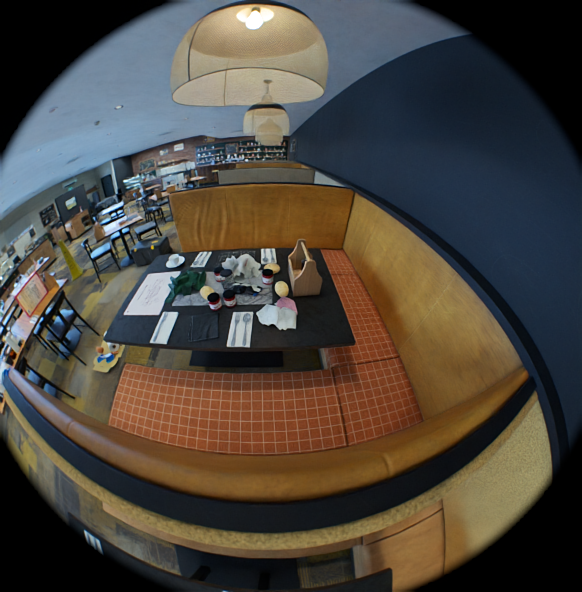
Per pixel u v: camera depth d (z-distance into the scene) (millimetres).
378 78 776
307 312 964
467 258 639
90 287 2040
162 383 876
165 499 111
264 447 702
